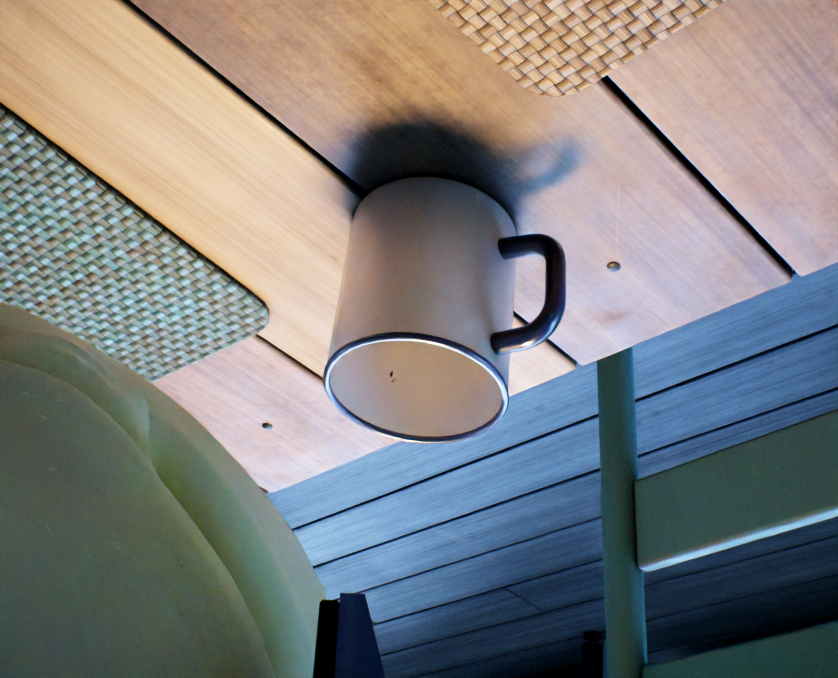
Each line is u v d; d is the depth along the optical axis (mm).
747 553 2526
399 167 581
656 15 488
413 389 617
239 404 768
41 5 526
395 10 506
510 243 575
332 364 558
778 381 2035
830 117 526
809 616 2733
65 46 544
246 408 771
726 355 1994
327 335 697
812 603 2674
